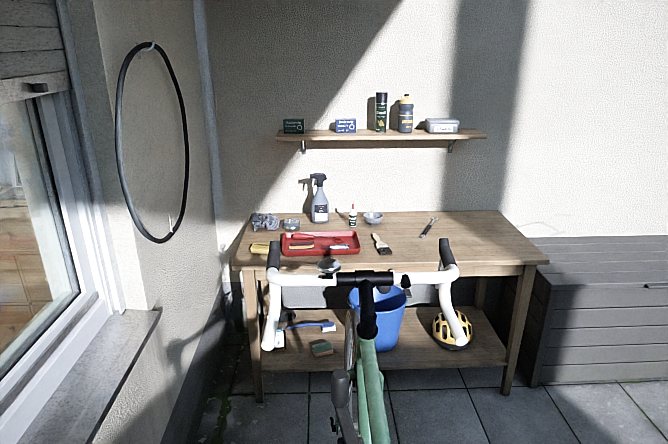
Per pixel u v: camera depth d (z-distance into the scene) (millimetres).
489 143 2335
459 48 2154
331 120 2264
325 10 2073
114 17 1245
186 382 1869
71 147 1206
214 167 2335
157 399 1533
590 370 2245
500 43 2151
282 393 2249
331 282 943
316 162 2343
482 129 2306
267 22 2084
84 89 1201
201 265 2144
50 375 1091
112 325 1371
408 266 1883
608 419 2074
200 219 2139
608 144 2357
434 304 2693
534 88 2236
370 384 809
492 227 2219
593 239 2482
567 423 2056
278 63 2154
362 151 2329
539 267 2180
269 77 2176
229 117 2242
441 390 2264
